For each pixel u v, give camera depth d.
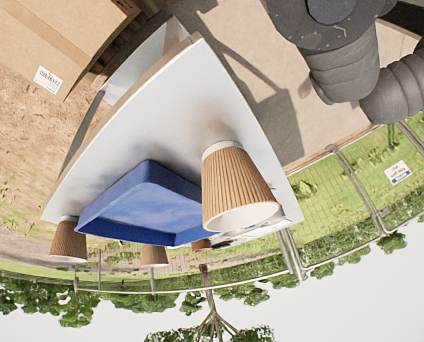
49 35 0.294
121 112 0.175
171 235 0.586
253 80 1.042
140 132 0.205
